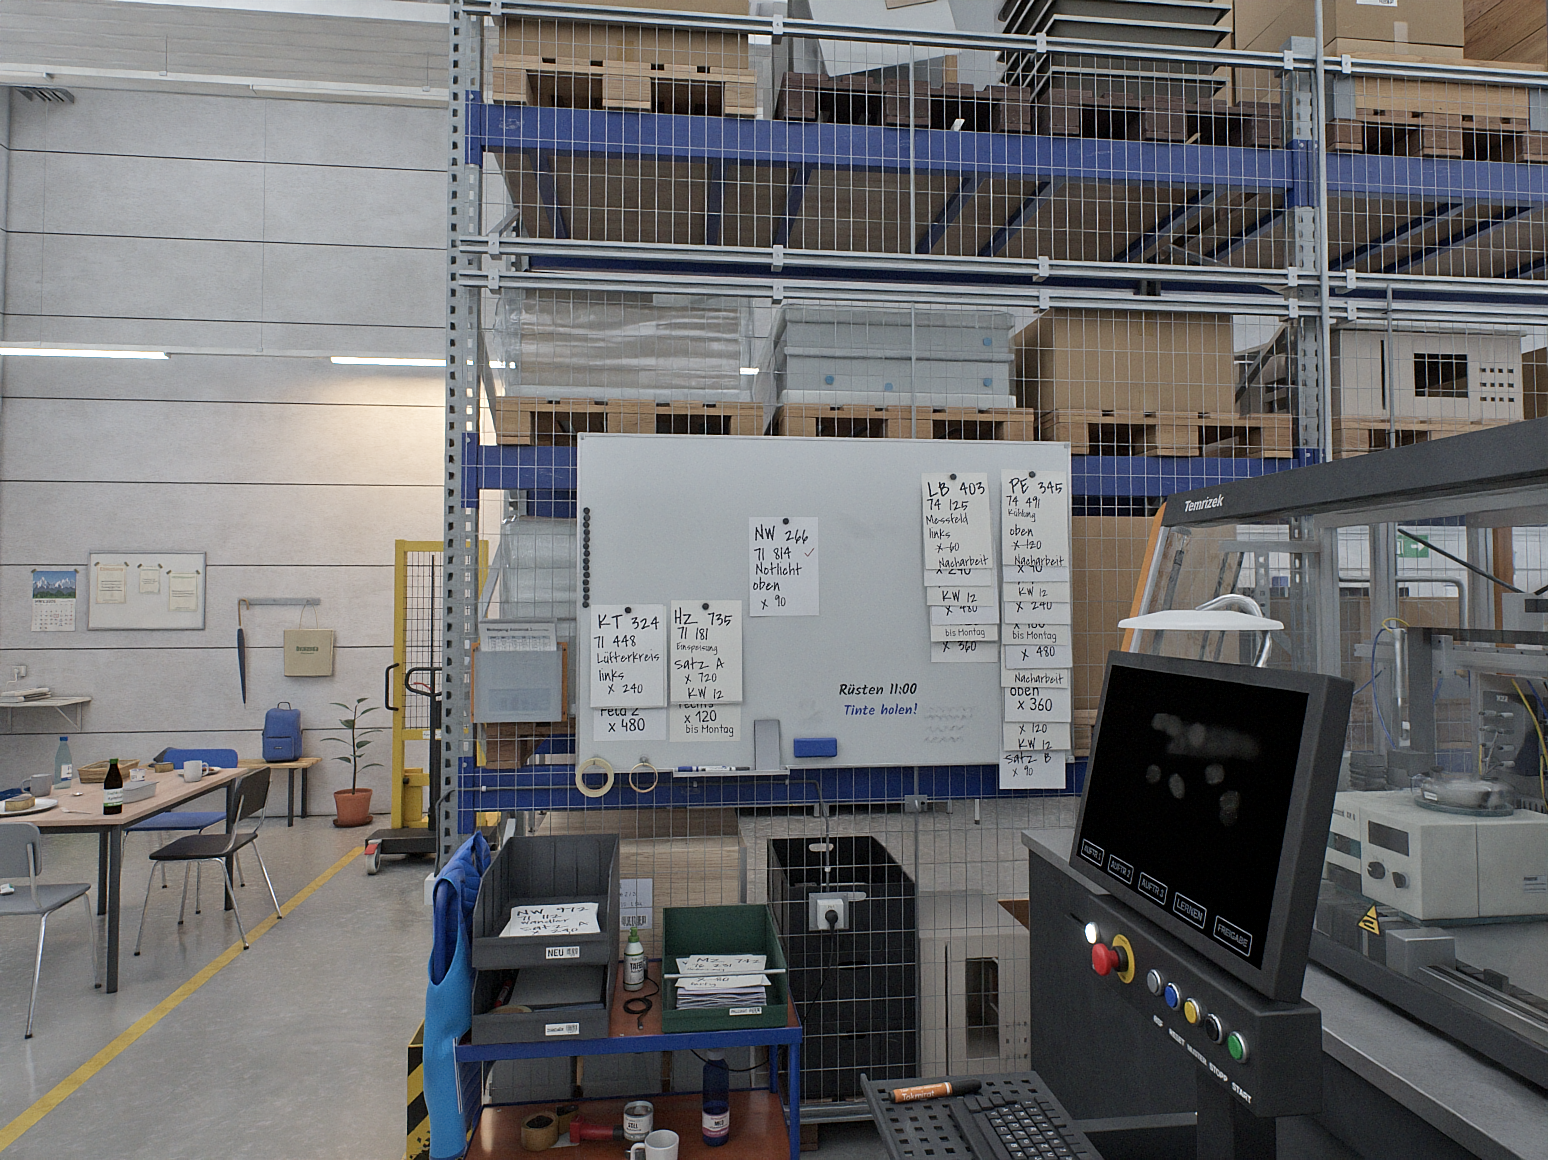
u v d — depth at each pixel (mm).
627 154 2940
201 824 5119
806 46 3201
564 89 2995
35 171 7239
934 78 3243
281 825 6998
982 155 3063
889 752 2886
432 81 6159
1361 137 3312
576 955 2225
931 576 2900
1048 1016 2434
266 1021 3746
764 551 2863
